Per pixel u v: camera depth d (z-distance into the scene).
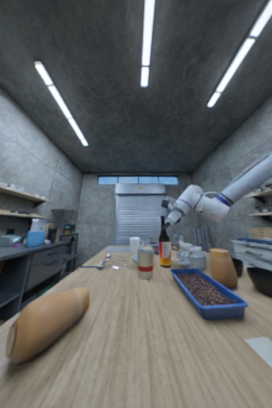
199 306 0.208
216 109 1.525
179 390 0.115
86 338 0.175
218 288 0.284
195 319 0.210
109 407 0.104
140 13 0.789
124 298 0.282
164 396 0.111
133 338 0.176
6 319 0.891
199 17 0.804
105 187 3.298
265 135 1.406
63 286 0.335
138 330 0.190
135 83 1.237
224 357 0.144
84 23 0.827
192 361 0.142
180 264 0.496
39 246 1.205
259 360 0.138
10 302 0.929
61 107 1.426
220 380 0.122
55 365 0.137
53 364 0.138
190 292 0.273
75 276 0.406
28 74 1.117
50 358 0.145
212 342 0.165
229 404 0.104
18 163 1.434
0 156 1.223
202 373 0.129
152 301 0.269
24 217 1.522
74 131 1.889
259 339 0.165
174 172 3.490
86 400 0.108
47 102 1.404
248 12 0.776
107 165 3.045
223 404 0.104
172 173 3.486
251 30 0.842
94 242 2.843
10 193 1.289
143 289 0.323
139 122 1.752
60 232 1.791
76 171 3.002
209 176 2.595
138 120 1.716
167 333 0.183
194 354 0.150
